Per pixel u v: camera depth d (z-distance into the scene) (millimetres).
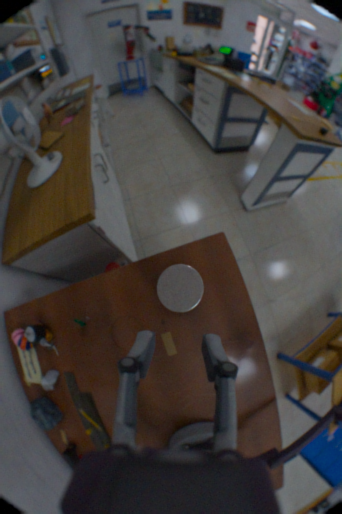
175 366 305
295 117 553
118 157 1599
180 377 299
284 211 1405
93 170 573
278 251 1299
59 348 310
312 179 1554
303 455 543
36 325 278
